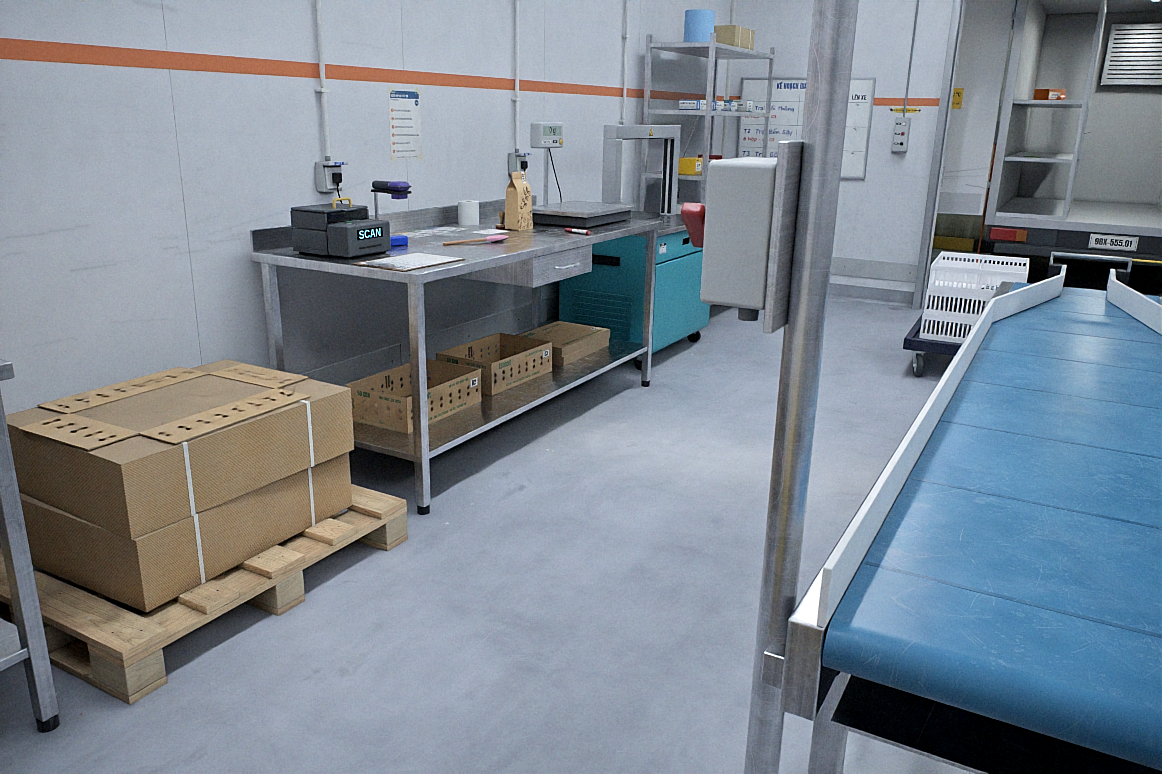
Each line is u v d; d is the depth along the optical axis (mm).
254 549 2487
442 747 1970
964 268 4750
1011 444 1437
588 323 4938
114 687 2100
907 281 6725
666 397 4457
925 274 6648
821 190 836
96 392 2574
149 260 2902
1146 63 8419
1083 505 1212
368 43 3597
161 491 2191
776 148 6953
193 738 1980
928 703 1036
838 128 822
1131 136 8734
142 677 2101
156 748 1947
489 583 2660
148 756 1922
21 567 1875
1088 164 8969
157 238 2914
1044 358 1970
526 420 4078
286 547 2594
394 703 2112
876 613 935
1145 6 8100
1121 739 787
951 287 4803
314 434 2596
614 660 2298
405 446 3125
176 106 2897
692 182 6766
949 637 894
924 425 1379
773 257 831
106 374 2835
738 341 5607
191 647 2312
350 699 2123
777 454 926
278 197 3323
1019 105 7780
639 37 5635
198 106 2968
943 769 1937
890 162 6582
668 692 2175
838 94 811
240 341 3277
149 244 2893
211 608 2249
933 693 864
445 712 2085
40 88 2519
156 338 2971
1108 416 1586
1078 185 9057
